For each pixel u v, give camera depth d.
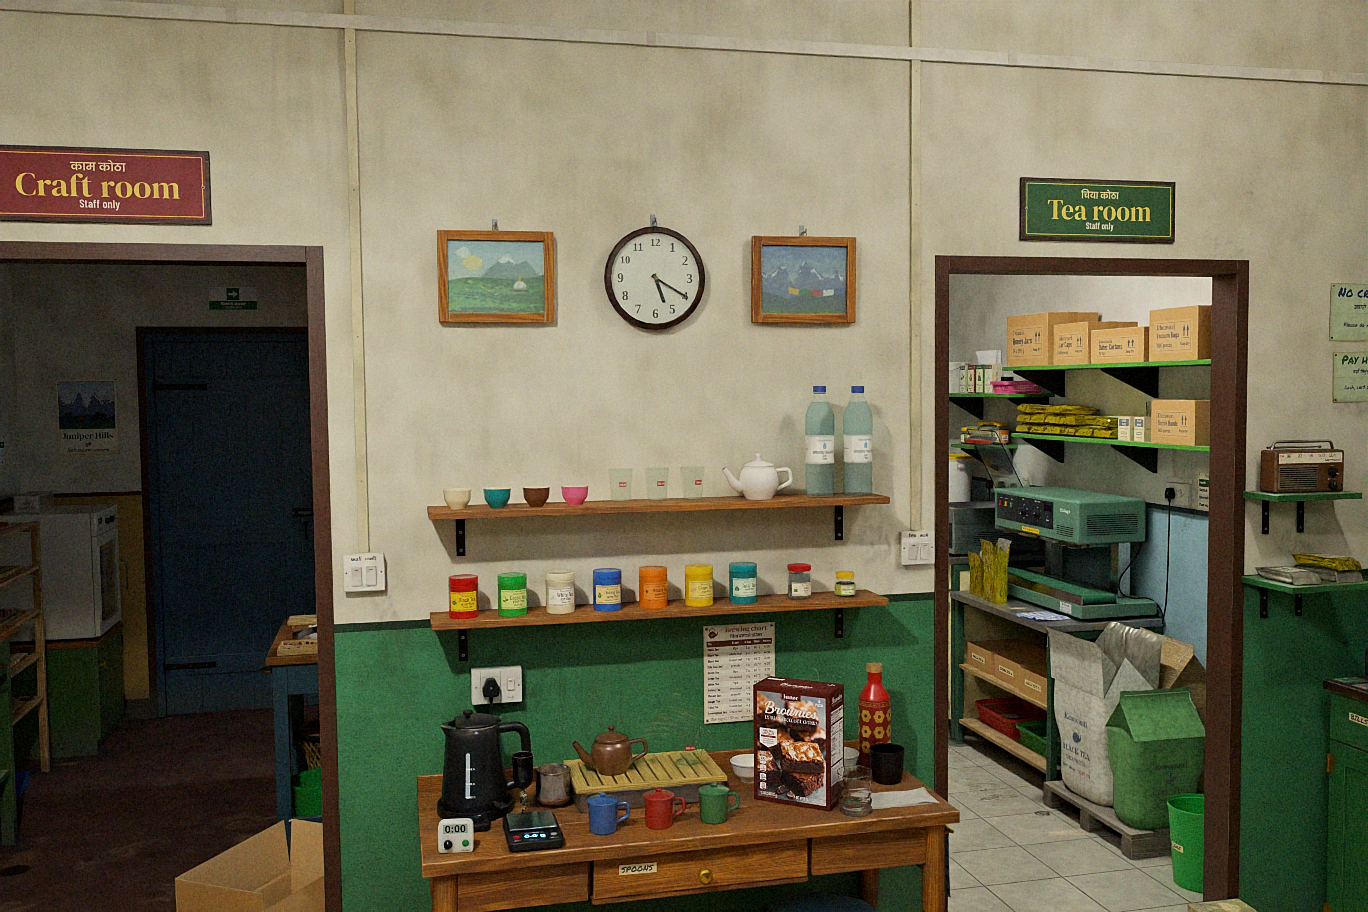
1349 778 3.503
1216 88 3.420
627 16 3.025
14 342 6.184
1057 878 4.230
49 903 4.115
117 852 4.565
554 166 3.003
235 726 6.264
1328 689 3.531
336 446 2.920
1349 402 3.581
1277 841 3.608
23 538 5.699
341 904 2.978
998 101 3.269
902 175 3.217
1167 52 3.378
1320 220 3.523
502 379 3.003
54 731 5.749
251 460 6.500
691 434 3.122
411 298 2.941
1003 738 5.496
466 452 2.992
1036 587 5.364
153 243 2.796
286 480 6.547
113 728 6.216
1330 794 3.566
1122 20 3.341
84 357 6.267
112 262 2.831
